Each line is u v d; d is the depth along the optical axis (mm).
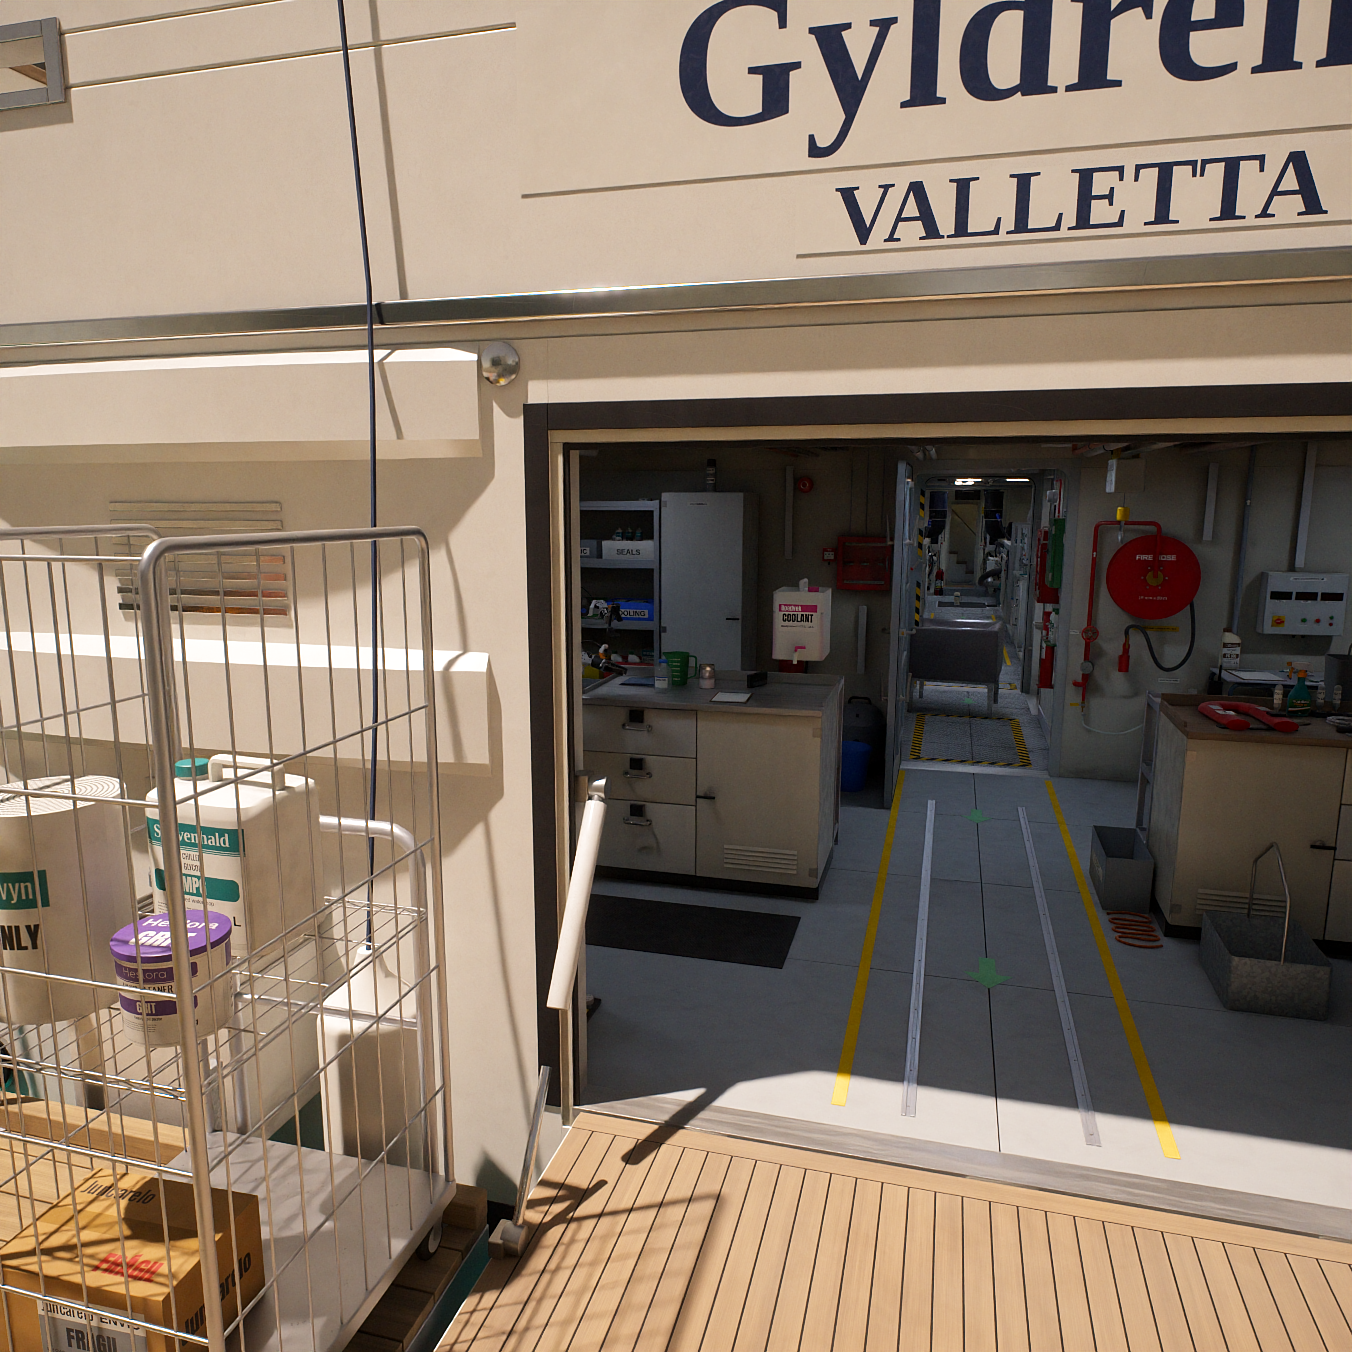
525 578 2717
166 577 2333
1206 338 2188
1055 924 4250
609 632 4856
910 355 2358
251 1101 2804
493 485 2697
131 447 2900
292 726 2901
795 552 6737
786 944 4047
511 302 2564
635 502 6485
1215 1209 2537
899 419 2383
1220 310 2172
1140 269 2172
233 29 2686
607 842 4666
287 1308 2016
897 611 5618
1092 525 6213
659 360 2519
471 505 2724
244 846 1972
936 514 18667
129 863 1500
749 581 6562
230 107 2726
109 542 3069
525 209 2554
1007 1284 2296
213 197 2786
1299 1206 2547
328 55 2626
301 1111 3244
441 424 2669
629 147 2457
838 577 6567
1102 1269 2341
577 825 2886
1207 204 2150
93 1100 2932
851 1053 3256
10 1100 2877
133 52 2777
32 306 3009
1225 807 3919
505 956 2936
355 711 2851
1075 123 2191
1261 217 2128
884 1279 2312
